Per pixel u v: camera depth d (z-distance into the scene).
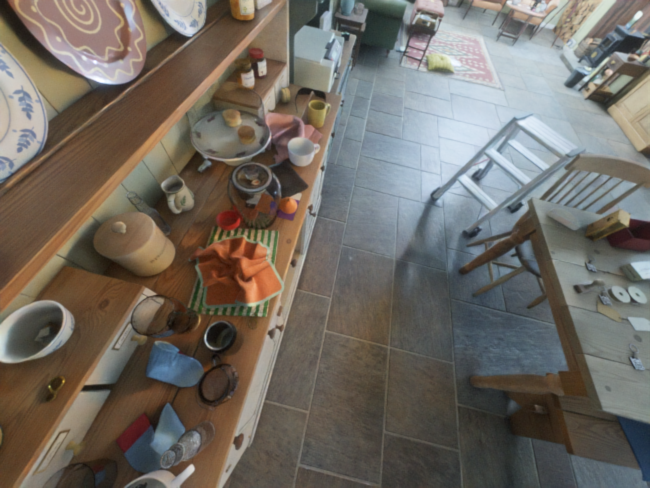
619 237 1.087
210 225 0.764
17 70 0.371
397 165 2.358
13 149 0.382
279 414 1.250
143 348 0.573
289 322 1.489
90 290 0.522
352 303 1.597
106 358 0.487
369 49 3.640
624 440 0.983
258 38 1.072
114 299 0.518
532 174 2.536
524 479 1.231
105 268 0.651
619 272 1.038
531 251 1.436
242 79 0.928
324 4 1.764
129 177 0.656
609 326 0.900
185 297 0.643
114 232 0.545
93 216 0.583
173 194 0.698
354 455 1.201
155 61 0.595
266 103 0.998
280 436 1.205
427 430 1.289
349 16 2.844
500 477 1.224
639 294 0.964
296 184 0.874
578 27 4.628
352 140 2.480
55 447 0.420
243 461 1.142
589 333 0.876
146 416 0.508
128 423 0.501
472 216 2.127
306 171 0.936
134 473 0.466
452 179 1.959
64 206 0.365
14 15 0.377
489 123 2.957
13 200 0.360
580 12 4.634
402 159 2.413
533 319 1.694
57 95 0.455
